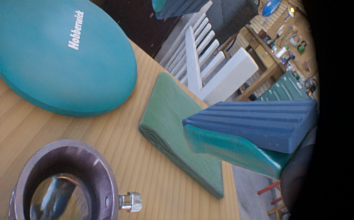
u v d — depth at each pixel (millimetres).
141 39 1105
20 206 68
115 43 243
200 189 208
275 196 1737
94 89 172
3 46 137
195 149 64
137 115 219
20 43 147
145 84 270
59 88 150
